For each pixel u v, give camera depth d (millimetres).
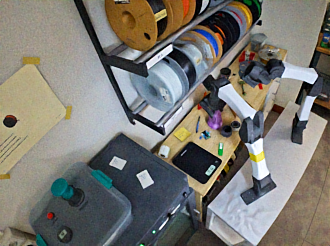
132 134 906
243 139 749
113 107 740
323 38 1375
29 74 432
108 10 484
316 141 970
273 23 1411
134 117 758
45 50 446
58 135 592
